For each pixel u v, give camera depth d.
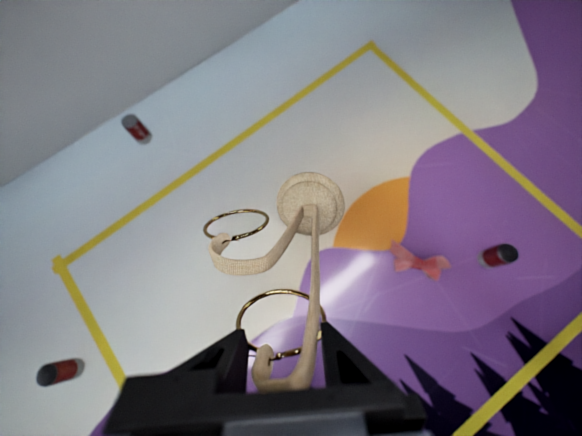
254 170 0.628
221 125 0.664
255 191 0.614
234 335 0.141
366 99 0.666
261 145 0.644
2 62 0.486
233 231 0.591
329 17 0.739
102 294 0.567
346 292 0.548
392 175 0.611
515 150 0.614
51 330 0.552
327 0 0.756
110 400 0.514
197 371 0.101
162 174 0.635
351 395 0.091
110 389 0.519
